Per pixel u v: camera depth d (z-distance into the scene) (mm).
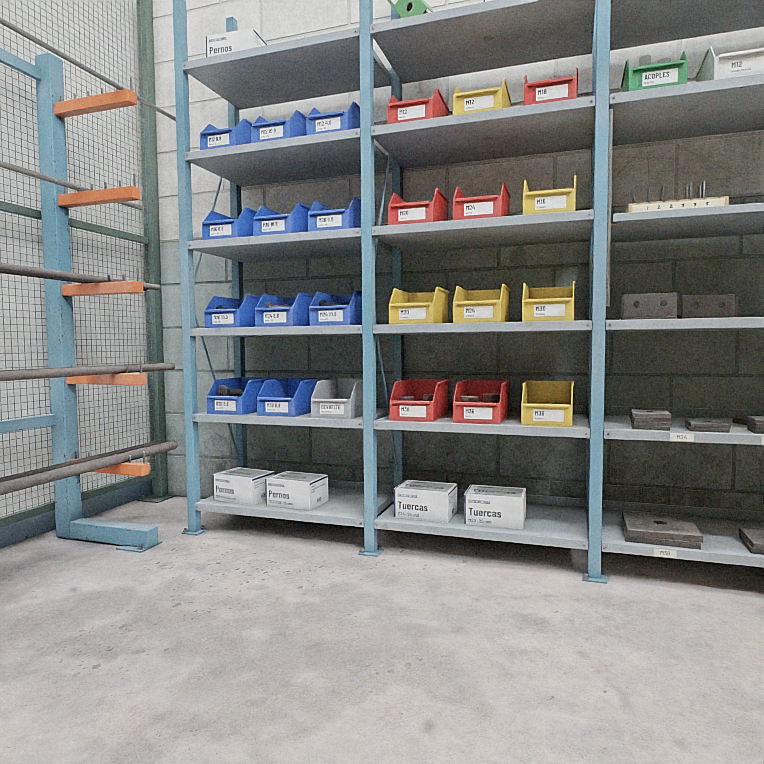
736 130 1817
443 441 2268
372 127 1835
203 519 2341
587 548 1706
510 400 2174
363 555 1927
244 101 2318
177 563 1868
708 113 1681
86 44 2339
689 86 1543
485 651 1318
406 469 2329
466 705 1121
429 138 1871
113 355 2503
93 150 2290
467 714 1093
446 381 2024
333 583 1702
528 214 1718
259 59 1978
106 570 1813
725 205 1595
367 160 1850
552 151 2006
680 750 990
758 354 1902
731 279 1913
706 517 1922
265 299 2102
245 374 2538
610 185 1628
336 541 2066
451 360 2237
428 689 1174
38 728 1061
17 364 2067
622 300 1768
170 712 1106
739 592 1615
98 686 1192
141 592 1649
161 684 1198
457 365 2231
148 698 1150
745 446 1932
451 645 1345
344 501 2158
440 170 2203
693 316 1707
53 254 2037
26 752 998
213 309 2157
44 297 2170
